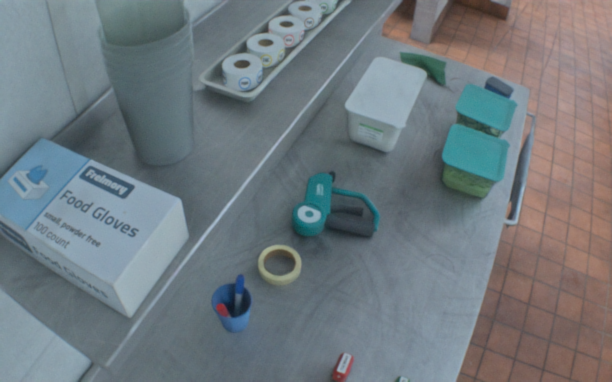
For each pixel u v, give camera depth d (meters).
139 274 0.479
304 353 1.049
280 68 0.763
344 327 1.096
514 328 2.051
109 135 0.680
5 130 0.531
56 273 0.519
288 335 1.078
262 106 0.732
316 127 1.552
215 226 0.586
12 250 0.535
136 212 0.499
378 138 1.452
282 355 1.043
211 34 0.872
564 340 1.995
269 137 0.686
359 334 1.085
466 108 1.492
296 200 1.347
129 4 0.661
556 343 1.987
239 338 1.067
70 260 0.454
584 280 2.224
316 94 0.758
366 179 1.410
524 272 2.263
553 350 1.963
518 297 2.165
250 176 0.636
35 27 0.514
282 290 1.157
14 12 0.472
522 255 2.334
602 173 2.779
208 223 0.581
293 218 1.250
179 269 0.538
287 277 1.155
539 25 4.128
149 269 0.496
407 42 3.649
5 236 0.537
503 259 2.316
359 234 1.278
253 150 0.668
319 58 0.826
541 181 2.700
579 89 3.427
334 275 1.191
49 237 0.469
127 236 0.477
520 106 1.698
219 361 1.025
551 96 3.313
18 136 0.557
